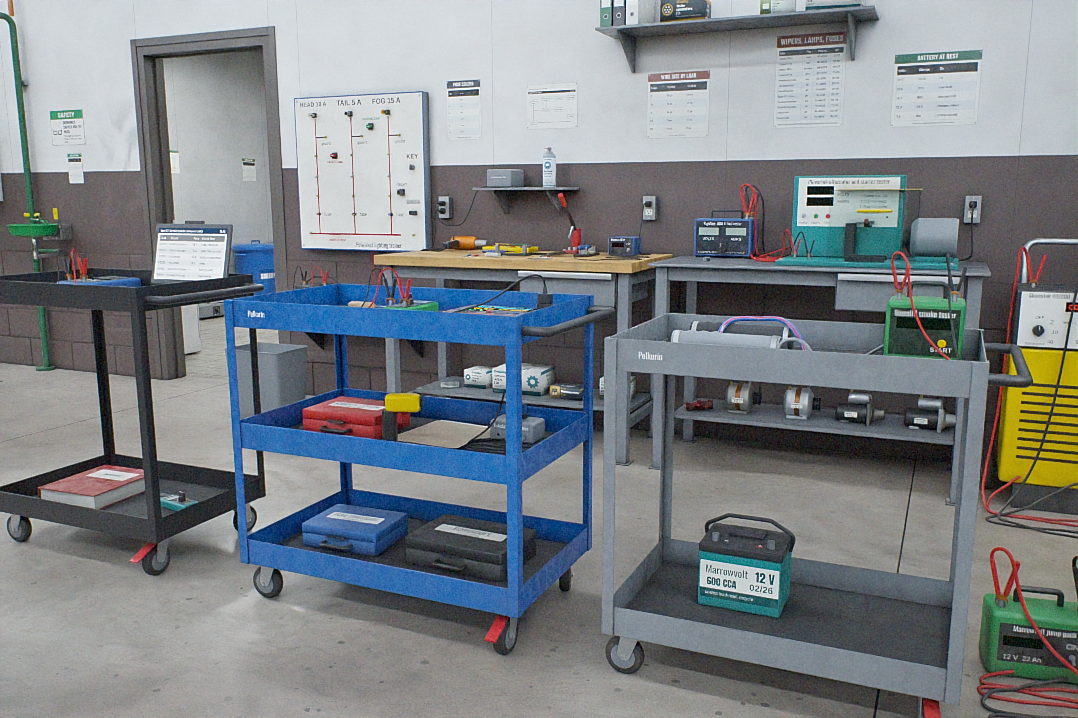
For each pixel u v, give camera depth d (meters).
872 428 3.884
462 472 2.328
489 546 2.583
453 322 2.266
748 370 1.996
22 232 5.809
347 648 2.443
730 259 4.078
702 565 2.376
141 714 2.135
